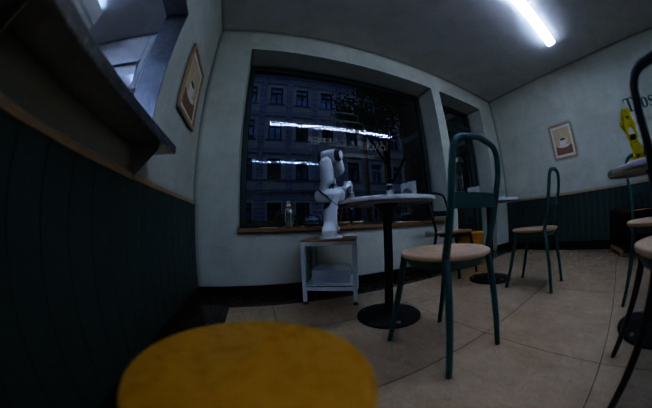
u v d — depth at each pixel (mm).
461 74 2760
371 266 2168
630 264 412
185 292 1251
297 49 2151
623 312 356
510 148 3109
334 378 220
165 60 821
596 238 1612
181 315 1098
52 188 235
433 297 1480
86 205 377
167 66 834
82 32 146
